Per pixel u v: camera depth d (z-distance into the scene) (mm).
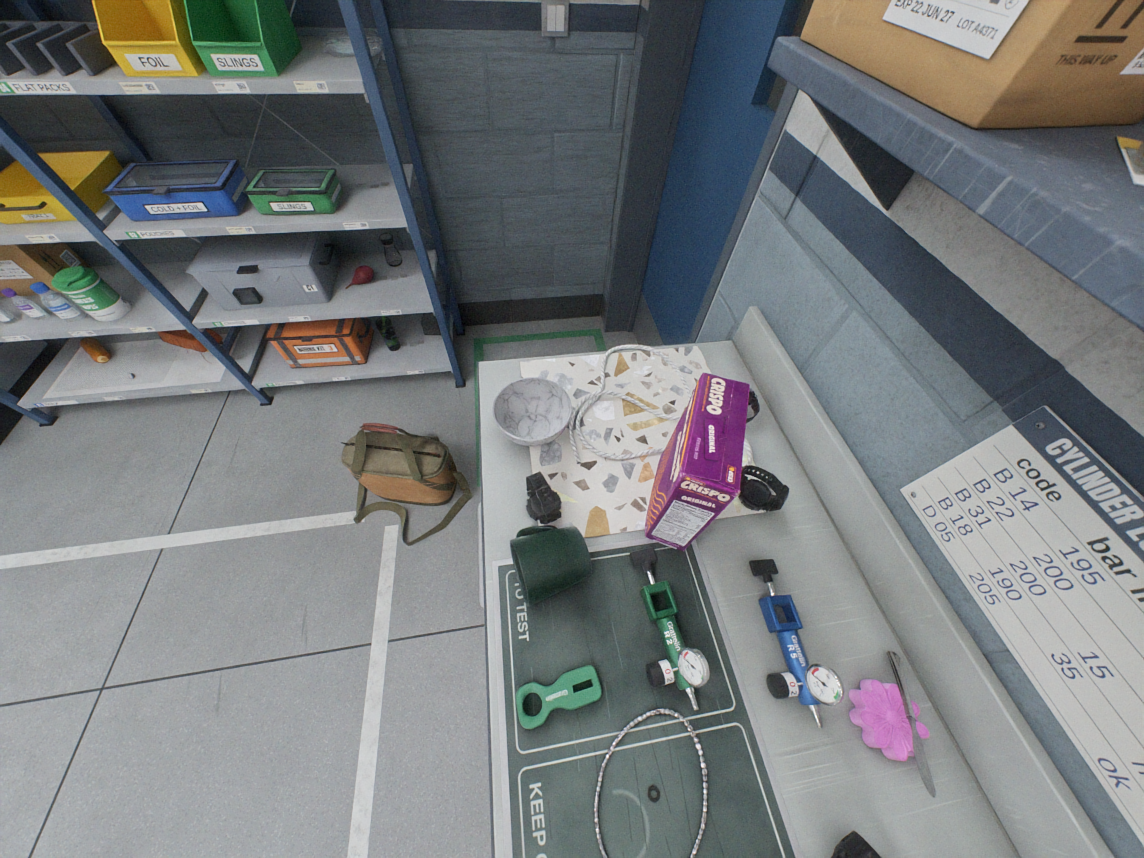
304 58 1027
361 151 1424
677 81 1290
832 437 609
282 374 1726
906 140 289
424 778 1098
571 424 699
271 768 1097
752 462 678
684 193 1393
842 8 349
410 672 1237
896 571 523
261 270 1347
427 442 1387
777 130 689
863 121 321
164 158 1353
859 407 589
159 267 1580
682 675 467
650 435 702
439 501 1508
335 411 1794
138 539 1435
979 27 257
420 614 1332
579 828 415
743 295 851
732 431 454
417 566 1421
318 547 1445
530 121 1430
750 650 517
